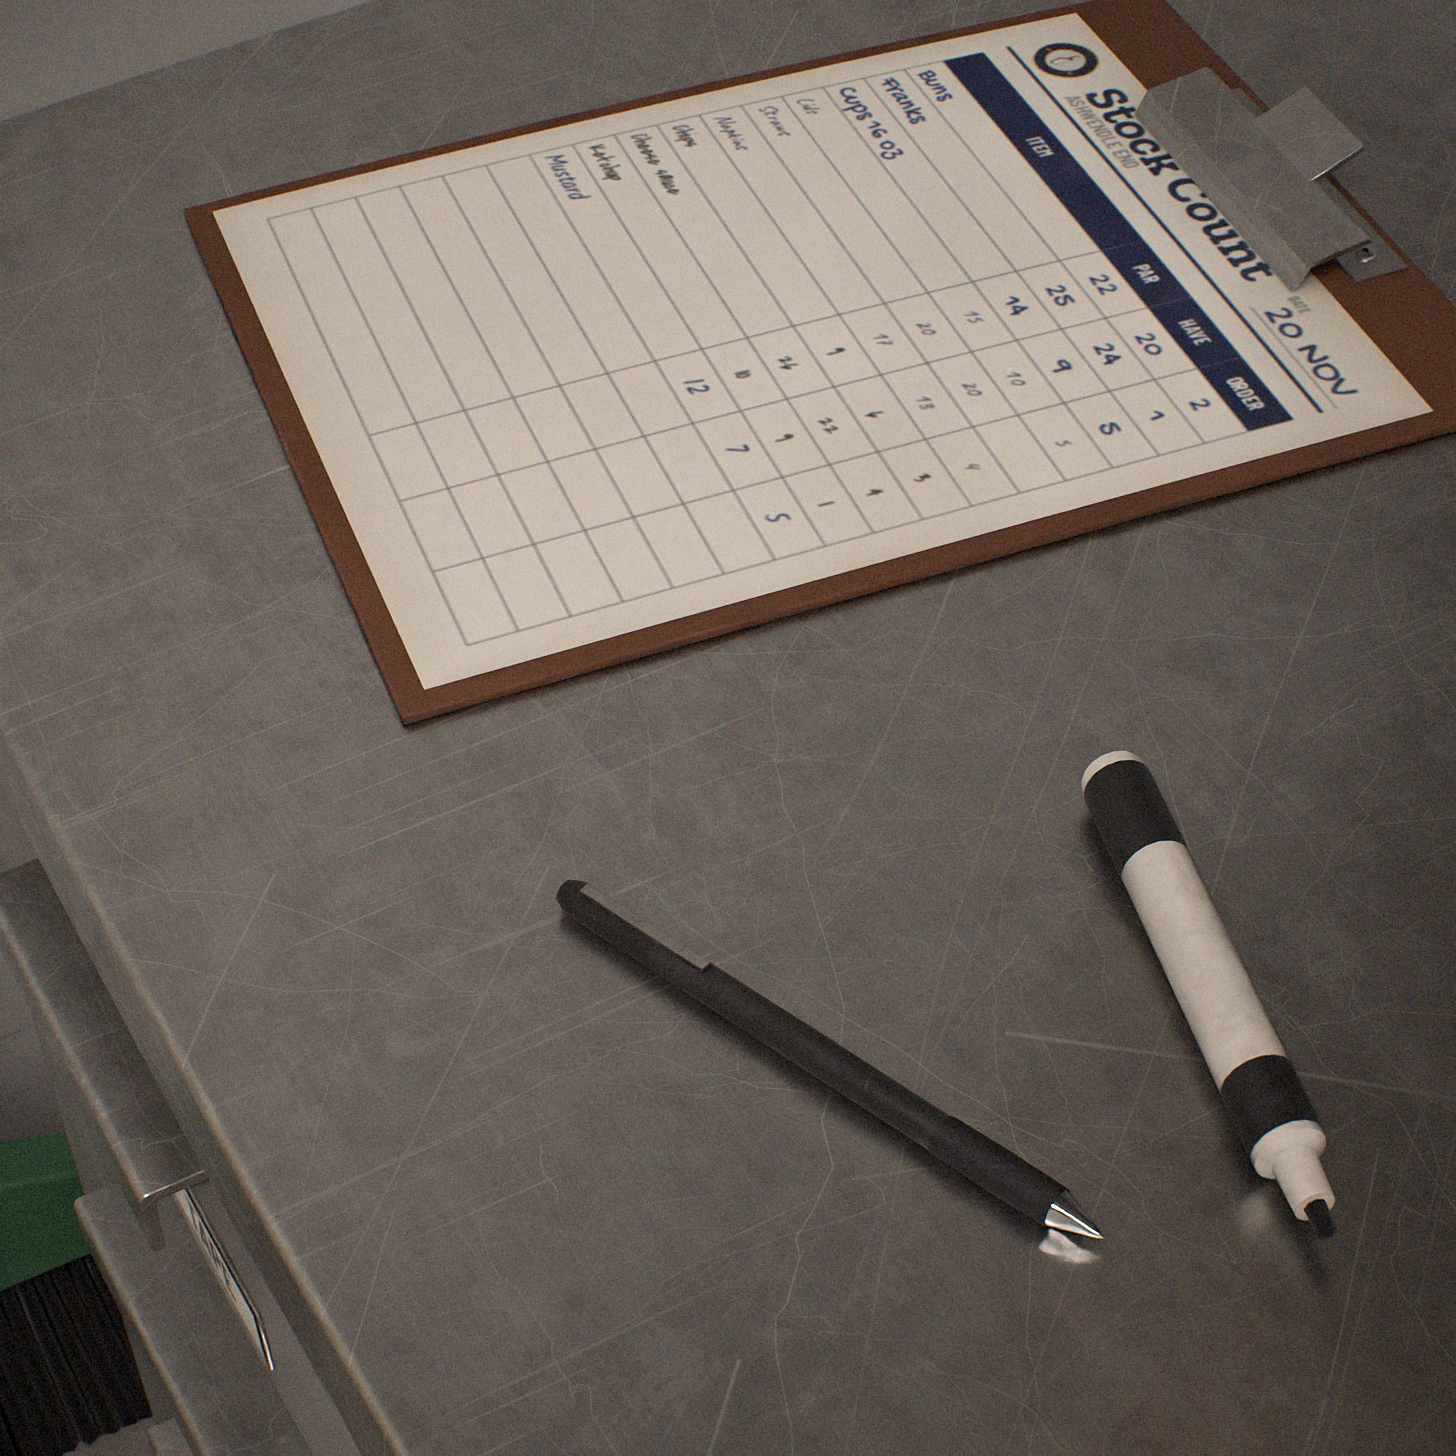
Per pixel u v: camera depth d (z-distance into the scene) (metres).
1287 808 0.690
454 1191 0.617
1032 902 0.671
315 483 0.773
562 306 0.824
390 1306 0.596
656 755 0.705
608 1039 0.645
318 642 0.735
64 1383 1.571
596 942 0.665
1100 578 0.747
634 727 0.712
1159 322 0.816
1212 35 0.929
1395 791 0.694
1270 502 0.767
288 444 0.784
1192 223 0.849
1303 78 0.911
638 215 0.855
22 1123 1.733
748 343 0.811
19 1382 1.557
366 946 0.665
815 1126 0.627
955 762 0.702
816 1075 0.633
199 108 0.908
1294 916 0.667
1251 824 0.687
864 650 0.730
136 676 0.727
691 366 0.804
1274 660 0.725
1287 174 0.847
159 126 0.901
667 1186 0.617
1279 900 0.670
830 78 0.905
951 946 0.662
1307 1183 0.599
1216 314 0.818
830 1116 0.629
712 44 0.927
